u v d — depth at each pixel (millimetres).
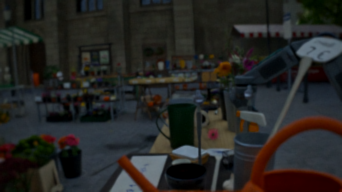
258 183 330
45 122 5086
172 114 1206
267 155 320
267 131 3780
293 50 774
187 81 4795
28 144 1947
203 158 890
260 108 5529
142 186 391
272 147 317
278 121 545
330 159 2504
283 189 391
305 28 9773
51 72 12401
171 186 651
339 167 2283
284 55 793
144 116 5343
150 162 938
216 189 717
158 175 818
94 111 5250
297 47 764
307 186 373
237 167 569
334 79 722
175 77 4896
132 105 6773
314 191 367
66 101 5056
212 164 902
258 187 325
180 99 1492
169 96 7861
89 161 2930
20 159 1762
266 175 368
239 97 945
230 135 1421
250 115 750
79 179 2439
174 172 725
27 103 8058
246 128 1200
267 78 832
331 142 3016
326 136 3273
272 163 545
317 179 356
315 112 4769
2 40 6341
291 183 385
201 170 711
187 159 807
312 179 363
